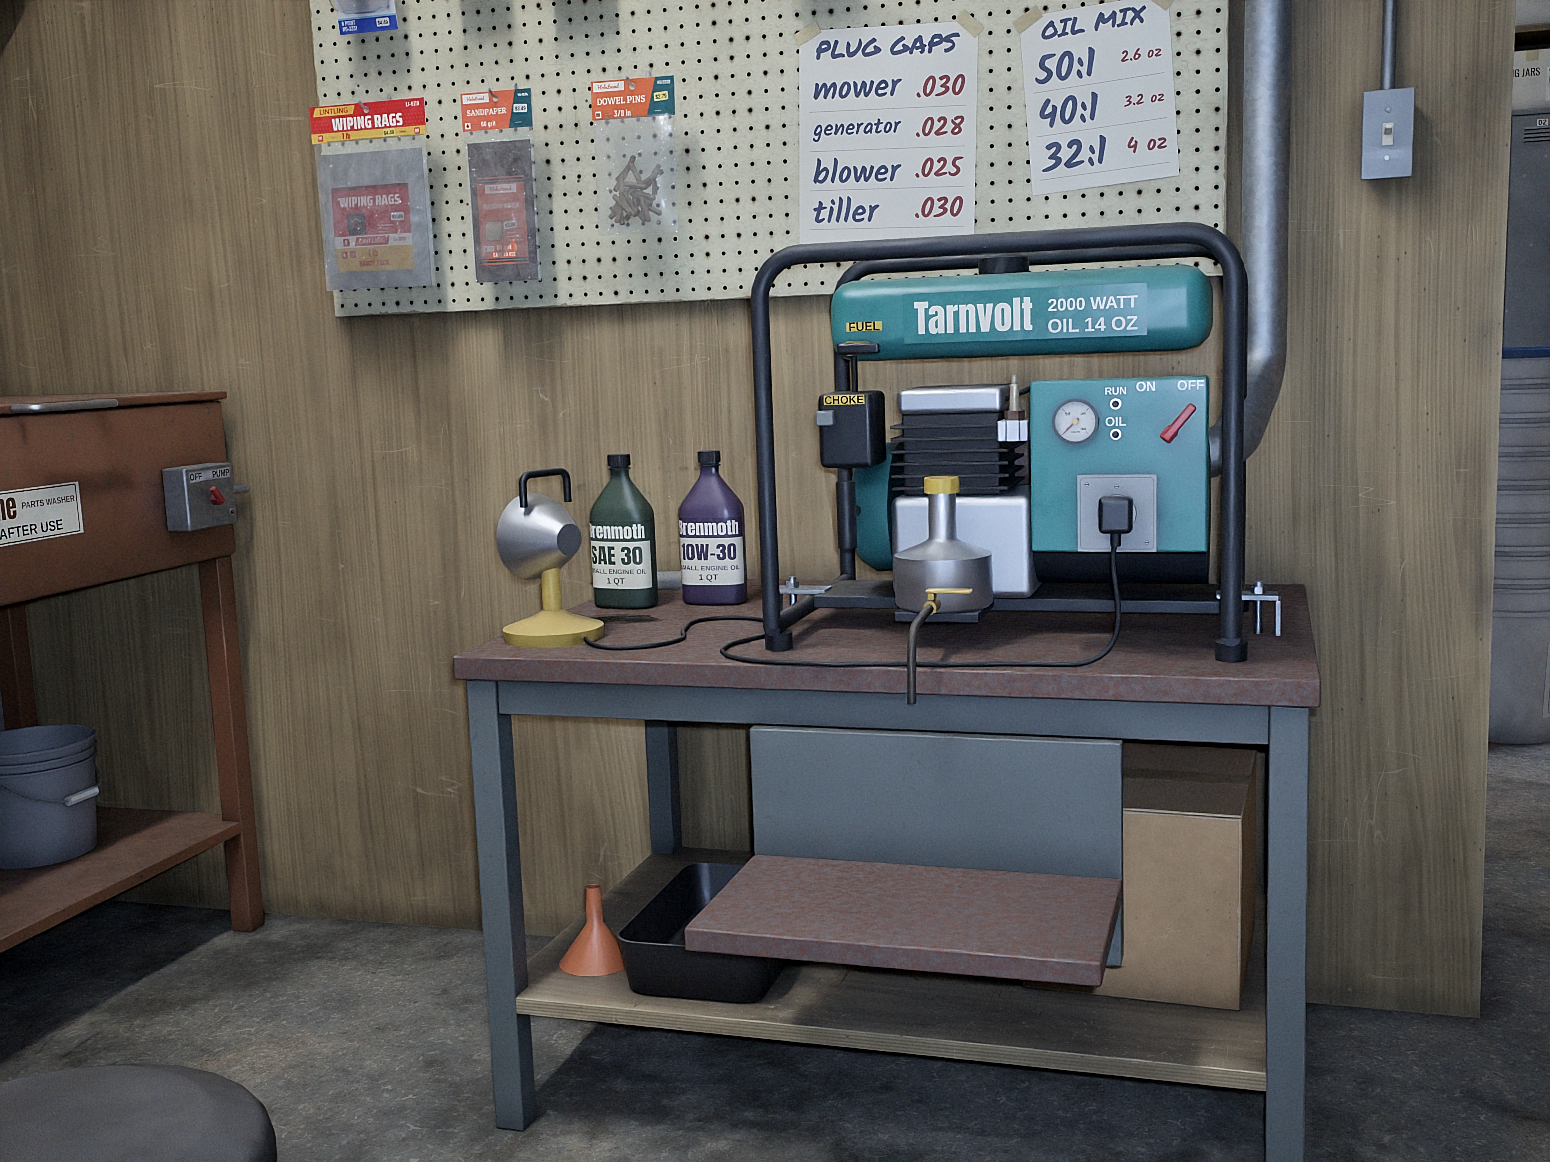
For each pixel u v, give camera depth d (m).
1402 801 2.191
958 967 1.505
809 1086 2.073
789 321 2.342
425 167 2.452
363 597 2.638
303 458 2.629
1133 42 2.113
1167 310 1.806
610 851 2.575
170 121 2.601
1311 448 2.152
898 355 1.921
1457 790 2.167
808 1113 2.001
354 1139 1.981
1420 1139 1.889
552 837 2.603
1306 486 2.162
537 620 1.952
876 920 1.588
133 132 2.625
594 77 2.347
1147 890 1.855
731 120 2.295
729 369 2.382
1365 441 2.130
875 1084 2.072
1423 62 2.037
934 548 1.813
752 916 1.611
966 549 1.813
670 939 2.106
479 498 2.543
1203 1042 1.765
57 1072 1.243
